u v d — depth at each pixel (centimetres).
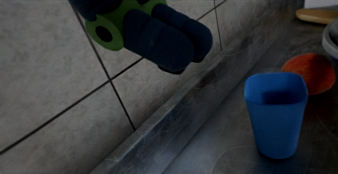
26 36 19.9
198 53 8.2
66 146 24.5
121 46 7.2
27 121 21.2
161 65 7.2
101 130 27.4
